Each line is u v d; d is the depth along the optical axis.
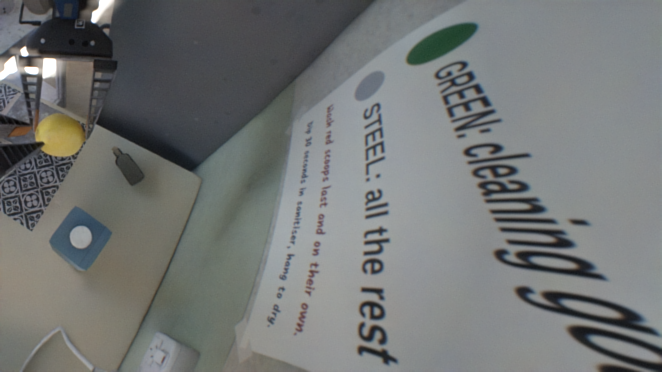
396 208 0.136
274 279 0.220
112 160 0.654
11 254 0.567
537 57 0.118
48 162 0.662
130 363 0.424
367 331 0.120
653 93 0.096
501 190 0.105
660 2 0.106
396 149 0.153
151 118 0.676
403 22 0.194
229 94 0.479
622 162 0.092
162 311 0.439
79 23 0.341
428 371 0.098
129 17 0.479
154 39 0.486
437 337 0.100
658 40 0.102
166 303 0.444
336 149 0.218
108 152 0.665
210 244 0.411
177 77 0.525
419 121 0.145
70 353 0.469
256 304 0.224
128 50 0.544
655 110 0.094
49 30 0.351
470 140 0.120
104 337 0.479
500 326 0.091
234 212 0.388
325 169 0.223
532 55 0.119
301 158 0.272
